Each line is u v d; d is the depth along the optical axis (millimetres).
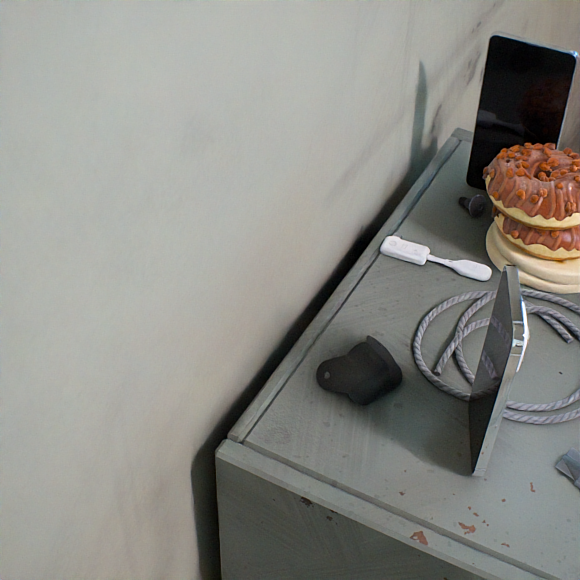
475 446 707
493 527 683
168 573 788
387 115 874
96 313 545
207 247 642
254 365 797
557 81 839
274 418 745
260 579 811
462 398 762
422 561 681
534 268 839
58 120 451
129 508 675
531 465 722
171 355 651
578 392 765
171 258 603
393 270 863
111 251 536
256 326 771
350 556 721
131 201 536
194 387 704
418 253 866
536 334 815
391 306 832
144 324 601
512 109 875
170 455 708
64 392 543
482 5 1028
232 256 683
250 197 675
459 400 763
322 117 739
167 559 775
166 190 567
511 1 1134
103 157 496
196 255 632
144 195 547
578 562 664
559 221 808
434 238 894
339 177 819
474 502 698
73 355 538
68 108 454
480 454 688
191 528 799
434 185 947
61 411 547
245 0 568
